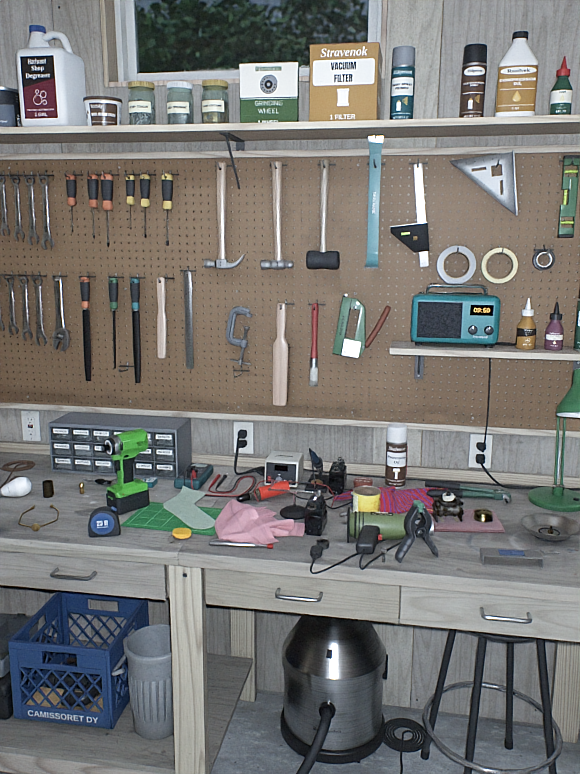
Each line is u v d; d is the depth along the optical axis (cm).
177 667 193.0
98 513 187.1
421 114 213.2
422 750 234.0
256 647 260.3
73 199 231.4
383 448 237.2
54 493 220.0
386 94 213.8
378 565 173.5
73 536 189.3
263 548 182.4
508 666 228.2
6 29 230.0
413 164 213.7
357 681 220.1
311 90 196.5
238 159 223.2
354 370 231.6
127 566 189.1
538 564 174.7
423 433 233.7
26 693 222.0
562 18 201.5
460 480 232.8
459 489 222.9
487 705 250.2
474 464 232.4
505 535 191.1
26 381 252.9
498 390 224.1
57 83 210.2
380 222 219.6
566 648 235.7
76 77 217.3
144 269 236.3
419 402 229.3
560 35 202.5
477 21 205.4
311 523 190.9
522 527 196.4
